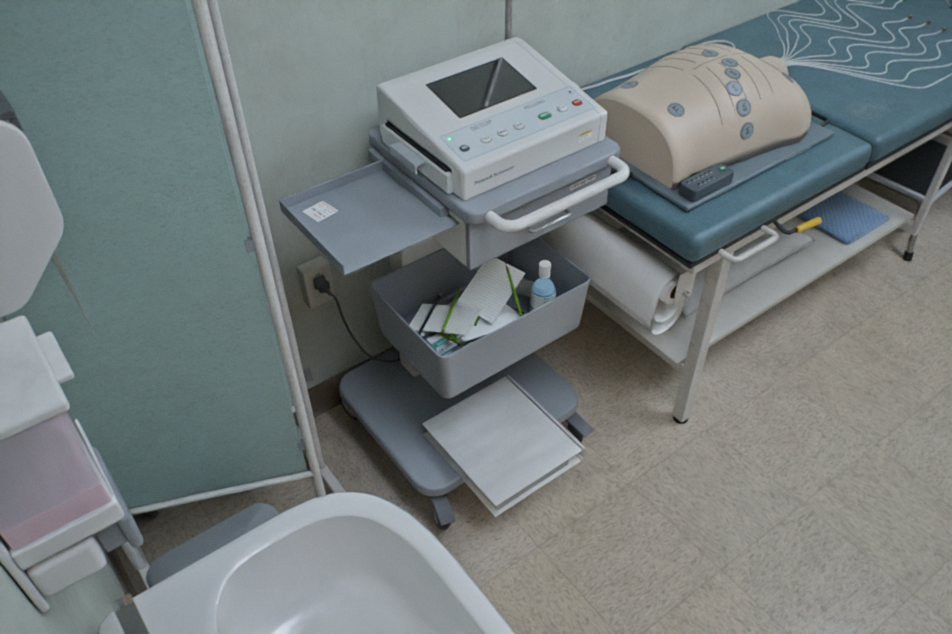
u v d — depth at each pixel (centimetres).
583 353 243.4
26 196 73.8
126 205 120.0
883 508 203.1
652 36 225.2
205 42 106.4
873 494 206.2
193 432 155.6
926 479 209.2
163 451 157.0
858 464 212.9
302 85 167.7
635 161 182.9
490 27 189.0
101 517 69.2
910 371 236.3
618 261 189.6
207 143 116.6
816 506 203.8
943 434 219.6
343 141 181.9
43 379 61.9
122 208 120.1
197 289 133.4
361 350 225.2
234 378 148.8
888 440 218.4
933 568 191.2
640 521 201.4
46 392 61.0
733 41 232.1
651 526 200.3
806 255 241.4
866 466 212.4
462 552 195.9
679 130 172.9
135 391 144.9
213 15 123.8
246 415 156.1
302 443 165.2
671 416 225.4
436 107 158.3
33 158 72.3
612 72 223.5
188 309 135.6
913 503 204.1
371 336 224.5
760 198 176.7
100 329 133.9
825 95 208.9
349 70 172.5
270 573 106.1
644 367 238.9
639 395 231.1
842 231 245.9
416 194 161.8
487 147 152.5
